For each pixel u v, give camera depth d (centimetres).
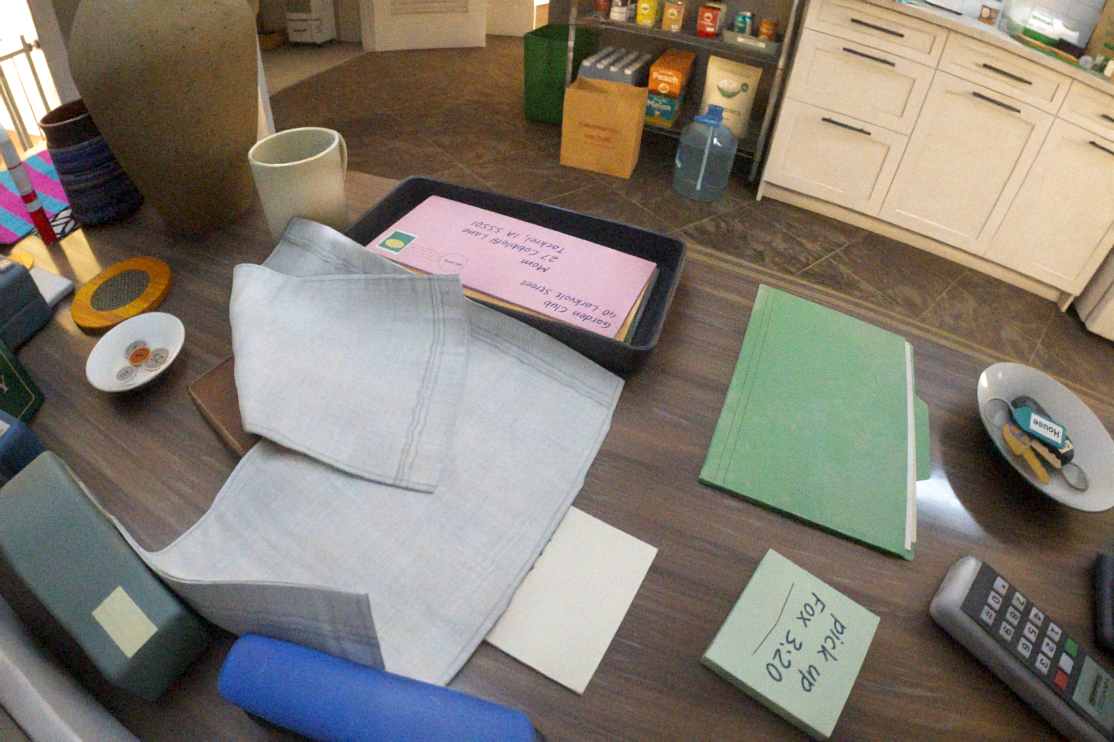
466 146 238.4
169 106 38.4
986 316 178.1
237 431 31.9
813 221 213.3
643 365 38.7
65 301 42.1
